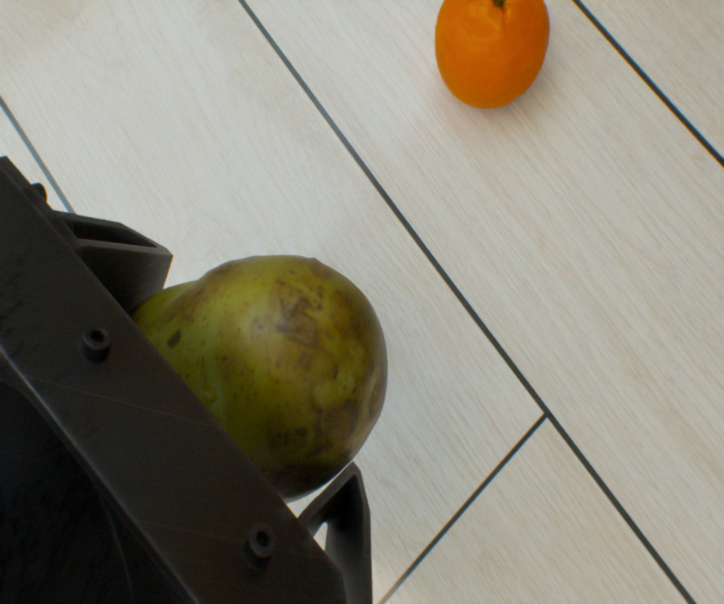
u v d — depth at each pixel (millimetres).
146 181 362
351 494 161
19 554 94
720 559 303
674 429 314
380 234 344
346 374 149
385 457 324
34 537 96
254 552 90
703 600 300
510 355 327
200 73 371
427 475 321
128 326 107
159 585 103
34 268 105
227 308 149
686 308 323
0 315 96
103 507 106
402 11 366
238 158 360
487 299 333
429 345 332
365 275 341
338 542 160
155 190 361
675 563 304
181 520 90
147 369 103
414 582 313
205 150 362
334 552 160
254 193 355
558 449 317
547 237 336
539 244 336
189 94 369
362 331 152
